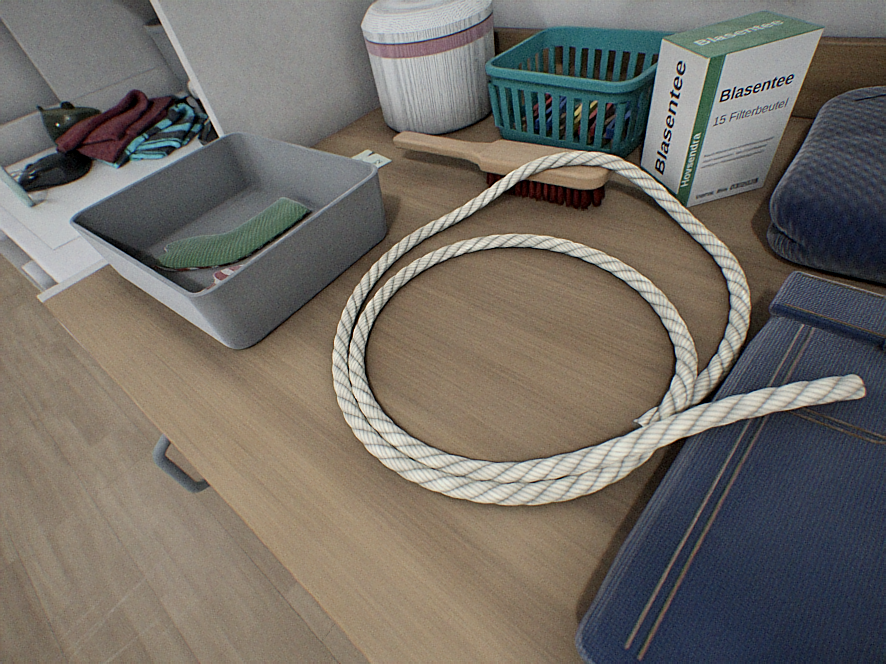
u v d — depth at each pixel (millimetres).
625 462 254
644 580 190
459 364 338
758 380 244
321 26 601
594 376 312
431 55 537
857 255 310
